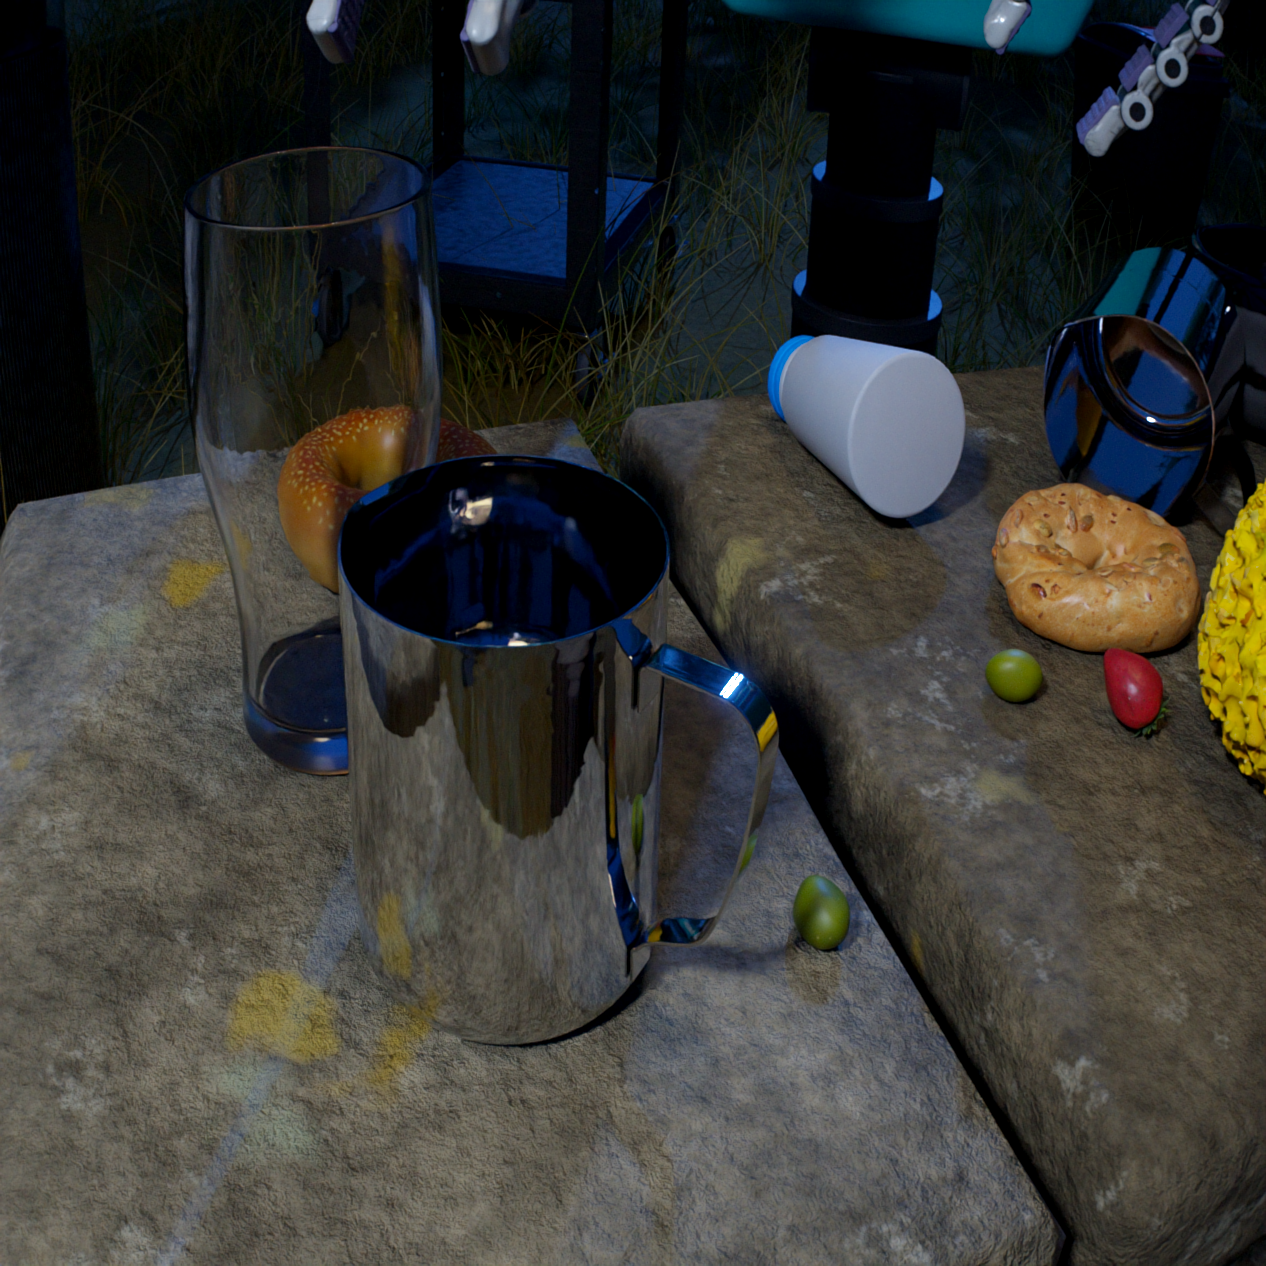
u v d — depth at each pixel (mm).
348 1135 344
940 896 437
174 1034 365
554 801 332
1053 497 569
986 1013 409
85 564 552
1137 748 487
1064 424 649
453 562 394
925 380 576
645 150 3749
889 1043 377
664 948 404
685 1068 369
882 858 468
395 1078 361
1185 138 3245
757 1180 340
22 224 1571
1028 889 428
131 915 399
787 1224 330
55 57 1546
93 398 1794
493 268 2434
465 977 354
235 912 405
